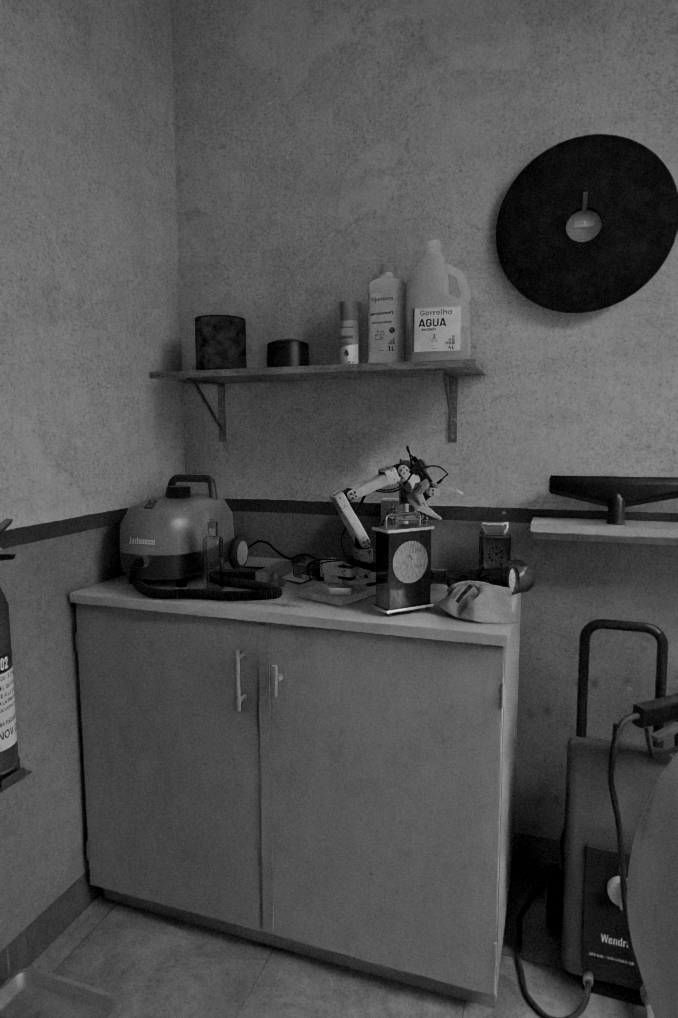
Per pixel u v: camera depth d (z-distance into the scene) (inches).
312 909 58.68
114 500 70.06
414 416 72.48
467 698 51.72
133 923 65.83
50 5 59.16
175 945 62.98
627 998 56.30
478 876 53.07
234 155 76.13
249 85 74.58
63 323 62.08
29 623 59.28
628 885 4.81
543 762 72.01
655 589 66.26
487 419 69.87
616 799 51.25
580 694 62.24
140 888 65.08
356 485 60.28
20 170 56.60
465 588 54.33
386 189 70.75
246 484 80.40
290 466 78.19
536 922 65.67
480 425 70.18
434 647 52.15
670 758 56.77
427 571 55.85
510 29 64.95
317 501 77.51
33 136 57.83
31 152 57.68
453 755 52.63
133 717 62.99
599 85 62.92
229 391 79.76
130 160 70.68
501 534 68.41
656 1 60.61
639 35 61.36
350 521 58.55
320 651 55.55
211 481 71.49
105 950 62.42
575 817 56.58
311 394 76.26
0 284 55.01
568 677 70.10
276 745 58.02
